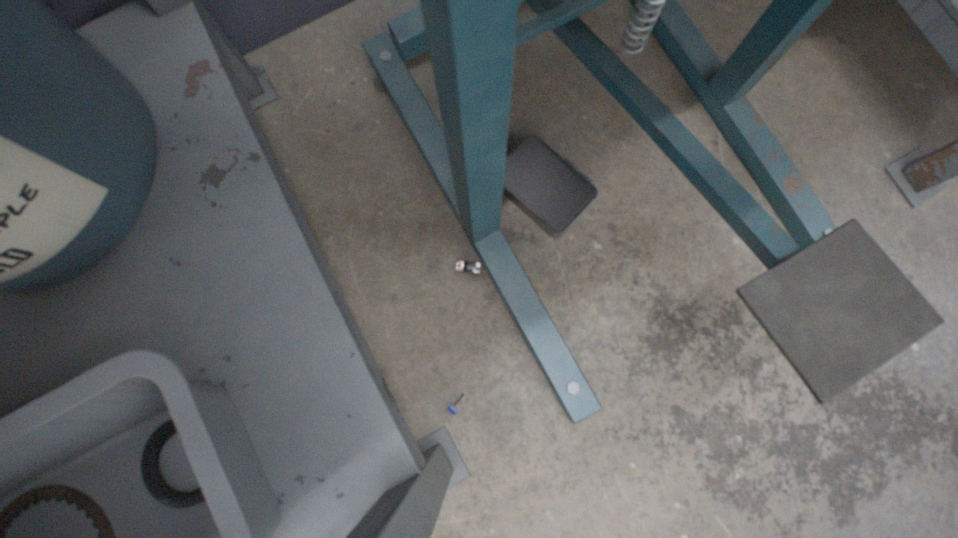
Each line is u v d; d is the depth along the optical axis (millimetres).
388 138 772
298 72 797
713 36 800
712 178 506
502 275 688
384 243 740
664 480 670
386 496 439
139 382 399
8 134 362
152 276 518
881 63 788
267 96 783
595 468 674
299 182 760
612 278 725
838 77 784
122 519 467
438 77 348
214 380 496
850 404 685
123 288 516
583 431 684
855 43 796
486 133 395
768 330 429
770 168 713
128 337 506
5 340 506
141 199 522
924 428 676
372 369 512
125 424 468
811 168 754
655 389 694
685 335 708
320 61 800
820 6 533
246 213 530
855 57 791
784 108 774
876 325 419
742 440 678
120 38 575
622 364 701
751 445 677
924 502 657
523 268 730
